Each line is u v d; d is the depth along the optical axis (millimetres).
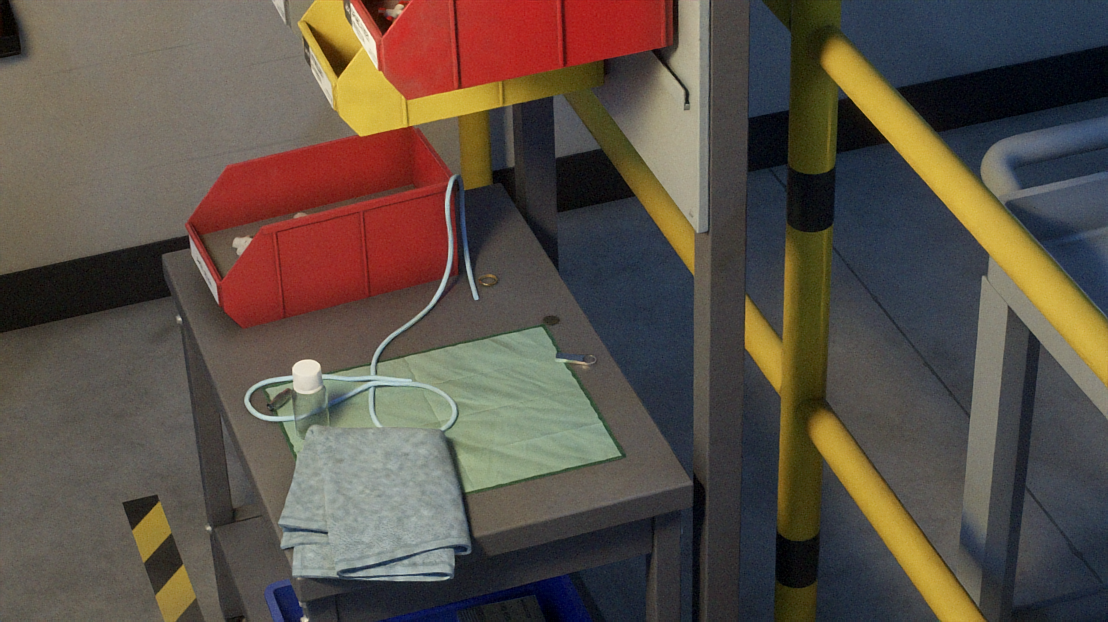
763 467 3546
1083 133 2657
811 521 2836
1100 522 3426
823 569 3367
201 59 3726
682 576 3364
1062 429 3596
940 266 3937
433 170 2941
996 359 2612
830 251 2643
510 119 3966
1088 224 2601
